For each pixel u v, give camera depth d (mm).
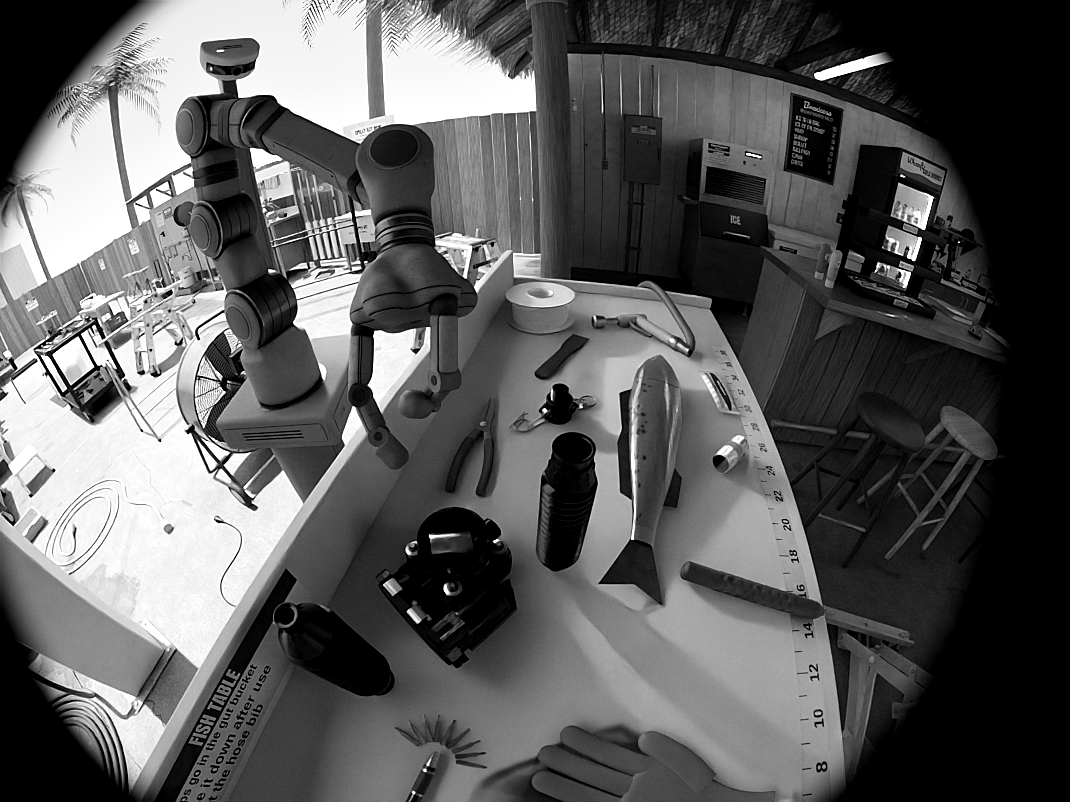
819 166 2247
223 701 190
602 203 3389
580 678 280
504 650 311
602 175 3204
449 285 295
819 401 1428
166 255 5616
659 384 543
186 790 126
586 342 768
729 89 2199
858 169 1997
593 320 809
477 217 4183
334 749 224
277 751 213
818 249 2290
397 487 490
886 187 1679
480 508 456
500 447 540
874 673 509
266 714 235
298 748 219
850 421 983
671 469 444
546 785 194
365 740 235
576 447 291
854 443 1465
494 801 191
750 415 547
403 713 260
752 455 476
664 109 2571
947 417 736
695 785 168
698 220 2614
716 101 2328
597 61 2456
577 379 663
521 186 3807
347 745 229
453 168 3855
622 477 441
